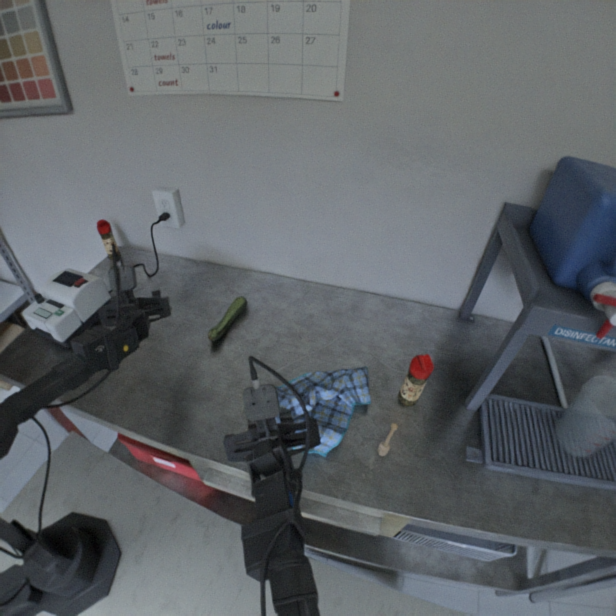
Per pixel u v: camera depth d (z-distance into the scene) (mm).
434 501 575
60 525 569
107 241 1074
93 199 1096
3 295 1537
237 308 909
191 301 972
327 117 738
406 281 969
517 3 494
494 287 896
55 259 1393
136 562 598
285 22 625
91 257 1306
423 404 732
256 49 674
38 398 433
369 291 1030
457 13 537
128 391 739
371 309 962
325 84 689
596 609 983
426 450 651
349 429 688
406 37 590
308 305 969
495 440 658
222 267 1098
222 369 796
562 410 686
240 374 787
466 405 721
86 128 916
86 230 1209
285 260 1043
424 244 877
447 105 650
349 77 669
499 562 1013
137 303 670
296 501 374
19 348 815
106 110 862
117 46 735
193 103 794
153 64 746
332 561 1197
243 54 687
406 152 740
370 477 612
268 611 549
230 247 1070
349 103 705
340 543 1087
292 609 279
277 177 871
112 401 717
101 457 762
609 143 587
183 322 908
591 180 482
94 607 527
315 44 640
